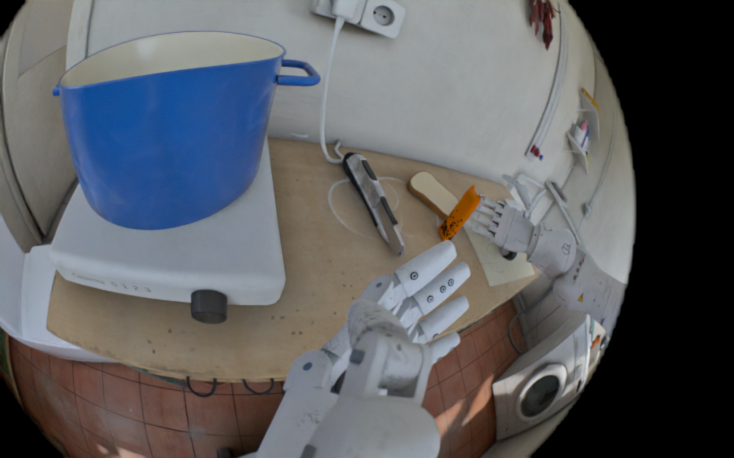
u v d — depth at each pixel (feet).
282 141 1.503
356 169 1.318
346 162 1.397
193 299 0.579
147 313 0.635
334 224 1.112
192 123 0.433
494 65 1.203
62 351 1.188
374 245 1.077
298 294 0.836
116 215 0.515
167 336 0.608
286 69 1.244
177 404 2.053
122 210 0.503
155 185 0.482
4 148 1.135
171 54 0.805
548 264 0.734
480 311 0.906
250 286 0.621
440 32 1.074
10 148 1.302
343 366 0.254
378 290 0.317
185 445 1.594
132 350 0.527
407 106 1.499
